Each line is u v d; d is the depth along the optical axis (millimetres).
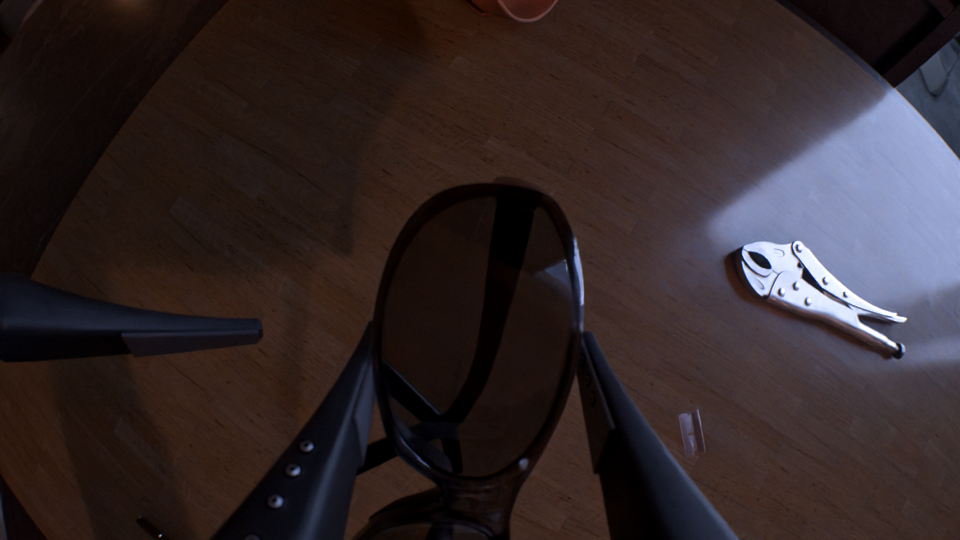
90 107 435
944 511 331
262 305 387
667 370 376
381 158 414
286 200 406
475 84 430
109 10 469
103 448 356
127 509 345
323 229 400
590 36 444
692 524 70
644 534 73
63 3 481
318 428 89
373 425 367
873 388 369
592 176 411
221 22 452
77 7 476
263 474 357
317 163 413
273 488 74
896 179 418
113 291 388
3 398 361
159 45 450
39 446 353
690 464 359
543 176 411
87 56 453
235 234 400
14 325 88
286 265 394
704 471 358
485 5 395
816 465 355
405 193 407
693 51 444
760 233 402
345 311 386
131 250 397
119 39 456
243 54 441
